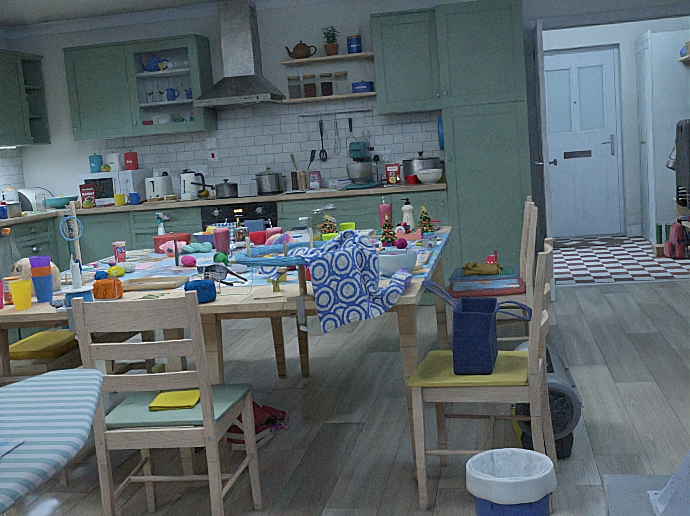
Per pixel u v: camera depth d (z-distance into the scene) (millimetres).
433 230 4276
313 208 6443
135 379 2569
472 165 6184
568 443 3263
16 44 7299
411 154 6818
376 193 6293
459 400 2840
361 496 3067
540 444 2780
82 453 3768
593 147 9518
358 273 2721
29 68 7278
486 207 6208
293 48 6730
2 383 3267
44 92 7300
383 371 4709
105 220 6754
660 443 3338
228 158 7097
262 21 6888
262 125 7005
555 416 3189
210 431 2588
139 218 6708
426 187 6218
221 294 3086
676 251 7621
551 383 3153
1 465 1030
